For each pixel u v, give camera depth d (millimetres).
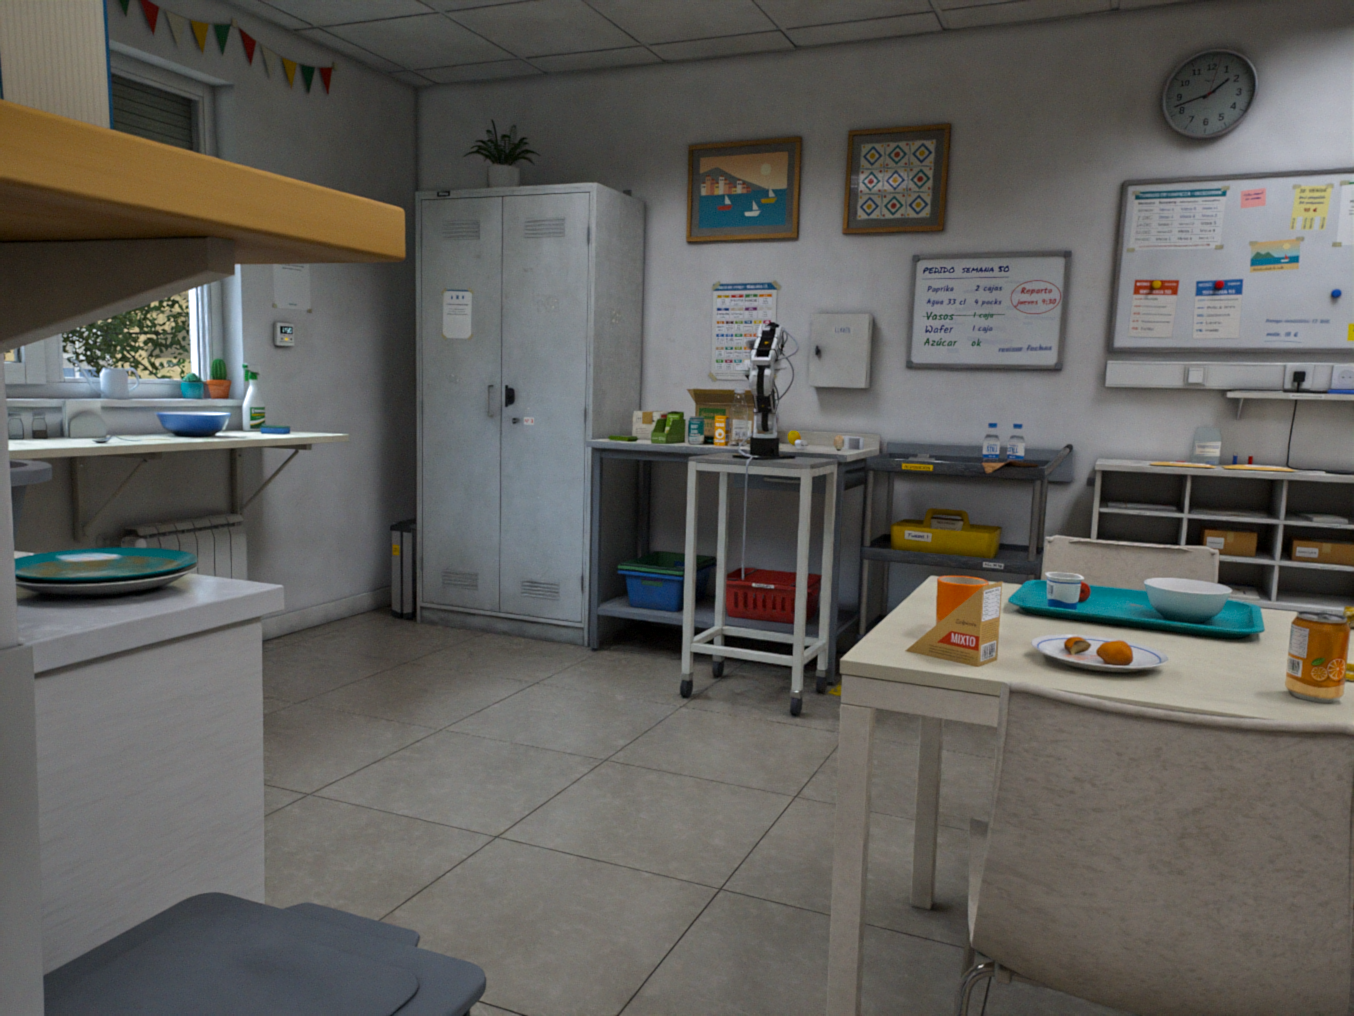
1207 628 1764
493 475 4614
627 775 3053
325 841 2578
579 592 4500
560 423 4452
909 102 4224
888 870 2507
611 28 4197
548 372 4450
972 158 4150
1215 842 1156
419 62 4740
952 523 3968
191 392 4058
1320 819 1131
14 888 472
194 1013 858
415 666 4135
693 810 2818
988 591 1543
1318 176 3698
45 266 331
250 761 1192
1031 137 4058
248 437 3835
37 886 482
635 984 2005
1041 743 1216
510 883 2387
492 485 4622
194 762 1119
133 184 258
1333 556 3567
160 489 3952
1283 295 3773
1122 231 3950
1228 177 3799
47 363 3621
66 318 330
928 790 2297
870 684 1553
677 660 4333
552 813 2774
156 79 3934
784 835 2680
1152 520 4001
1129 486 4021
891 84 4245
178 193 270
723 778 3052
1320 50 3672
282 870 2426
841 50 4311
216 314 4253
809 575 4413
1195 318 3887
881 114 4272
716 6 3923
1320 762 1119
